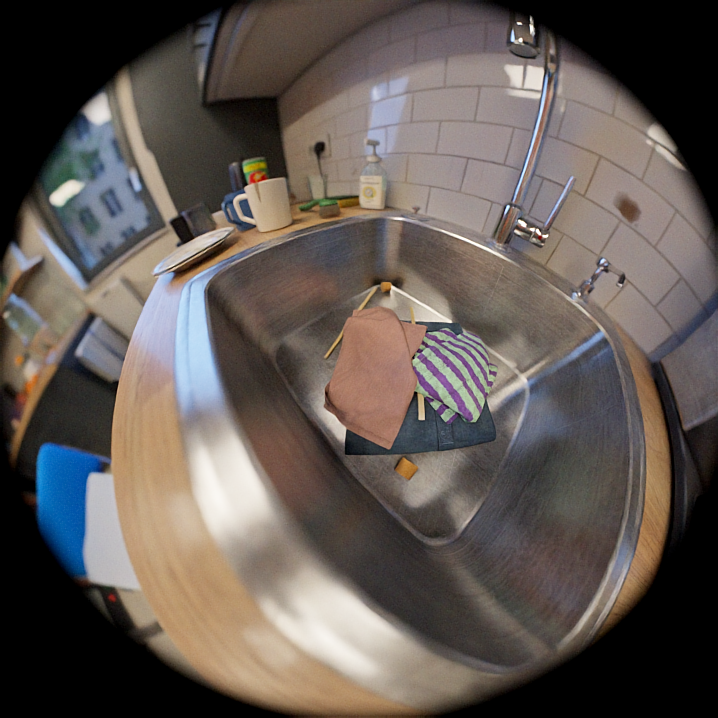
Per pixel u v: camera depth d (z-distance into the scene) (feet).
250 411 0.292
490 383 0.749
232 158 1.197
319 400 0.808
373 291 1.314
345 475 0.522
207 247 0.638
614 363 0.283
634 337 0.333
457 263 0.871
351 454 0.639
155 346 0.316
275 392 0.573
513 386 0.825
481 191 0.707
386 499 0.546
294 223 0.952
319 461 0.429
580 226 0.395
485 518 0.407
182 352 0.287
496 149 0.462
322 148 1.149
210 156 0.987
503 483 0.487
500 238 0.662
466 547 0.341
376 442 0.653
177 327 0.341
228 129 0.853
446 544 0.400
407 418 0.723
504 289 0.736
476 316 0.958
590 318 0.421
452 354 0.754
